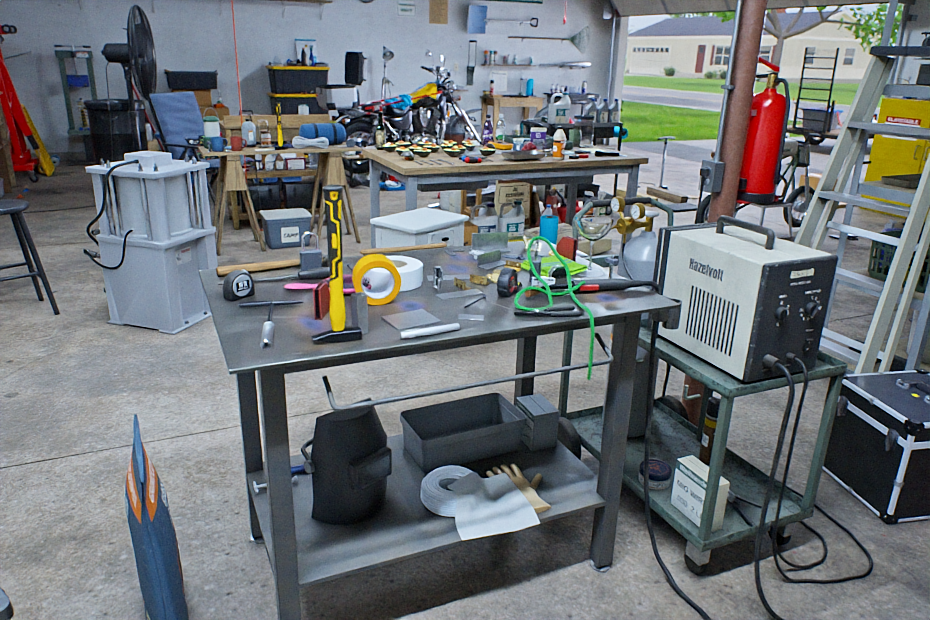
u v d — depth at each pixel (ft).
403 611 6.351
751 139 8.319
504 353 11.846
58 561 6.847
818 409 10.231
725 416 6.082
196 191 12.542
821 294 6.216
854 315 14.056
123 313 12.511
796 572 6.965
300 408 9.866
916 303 9.768
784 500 7.355
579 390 10.613
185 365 11.089
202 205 12.592
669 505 7.223
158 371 10.862
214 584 6.609
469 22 34.477
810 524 7.691
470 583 6.707
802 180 26.044
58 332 12.212
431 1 33.687
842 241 10.684
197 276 13.013
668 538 7.407
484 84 36.144
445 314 5.510
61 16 27.977
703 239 6.598
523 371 7.853
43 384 10.355
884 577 6.929
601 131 21.105
